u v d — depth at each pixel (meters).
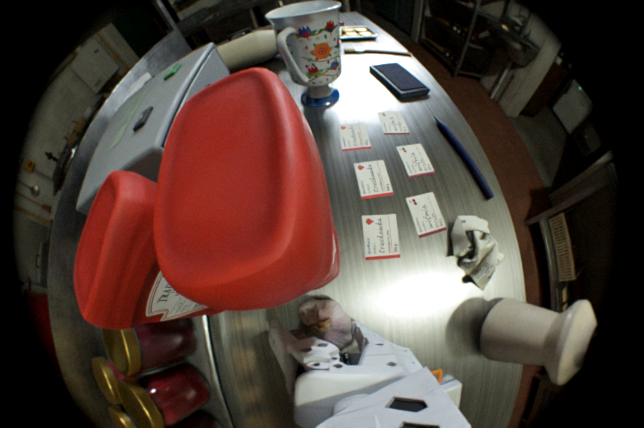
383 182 0.209
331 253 0.051
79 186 0.155
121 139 0.108
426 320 0.160
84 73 0.620
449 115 0.225
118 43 0.758
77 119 0.866
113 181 0.051
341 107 0.251
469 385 0.122
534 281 0.757
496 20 0.504
